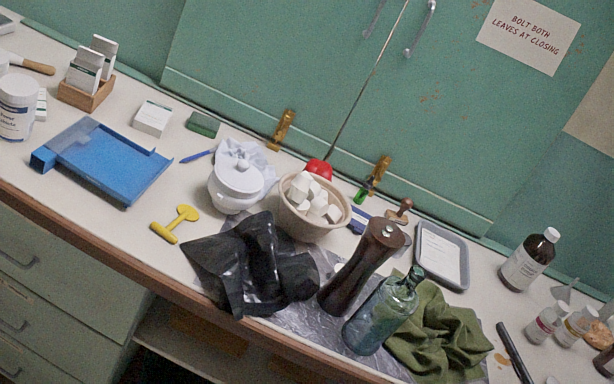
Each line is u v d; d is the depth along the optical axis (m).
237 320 0.720
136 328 0.966
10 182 0.852
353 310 0.814
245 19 1.128
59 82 1.092
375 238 0.712
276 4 1.087
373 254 0.722
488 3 0.907
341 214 0.937
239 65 1.176
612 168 0.931
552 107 0.919
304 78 1.125
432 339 0.750
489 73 0.954
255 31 1.129
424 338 0.756
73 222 0.822
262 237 0.835
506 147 0.991
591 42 0.841
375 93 1.072
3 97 0.893
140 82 1.291
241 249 0.834
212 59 1.197
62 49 1.318
